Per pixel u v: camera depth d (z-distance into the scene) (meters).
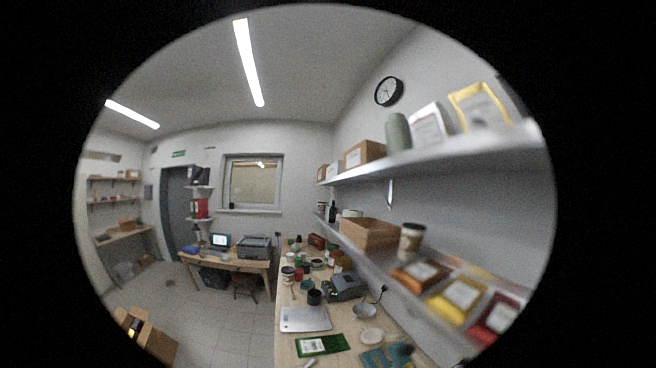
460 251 0.246
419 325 0.240
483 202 0.187
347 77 0.664
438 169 0.298
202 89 0.560
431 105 0.193
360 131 0.952
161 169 1.259
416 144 0.305
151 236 1.309
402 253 0.377
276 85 0.798
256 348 0.476
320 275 0.917
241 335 0.605
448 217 0.320
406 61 0.210
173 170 1.488
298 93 0.964
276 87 0.832
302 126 1.616
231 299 1.149
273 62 0.458
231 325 0.707
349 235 0.619
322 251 1.398
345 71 0.583
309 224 1.805
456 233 0.278
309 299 0.565
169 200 1.536
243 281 1.173
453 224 0.296
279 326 0.384
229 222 1.616
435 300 0.134
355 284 0.617
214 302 0.985
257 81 0.671
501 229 0.116
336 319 0.455
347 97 0.993
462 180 0.261
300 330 0.360
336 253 1.019
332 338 0.314
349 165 0.648
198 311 0.716
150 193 1.202
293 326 0.383
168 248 1.435
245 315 0.932
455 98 0.108
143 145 0.955
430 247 0.377
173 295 0.747
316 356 0.206
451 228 0.301
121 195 0.647
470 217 0.232
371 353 0.175
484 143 0.069
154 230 1.326
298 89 0.892
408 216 0.523
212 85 0.561
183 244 1.670
